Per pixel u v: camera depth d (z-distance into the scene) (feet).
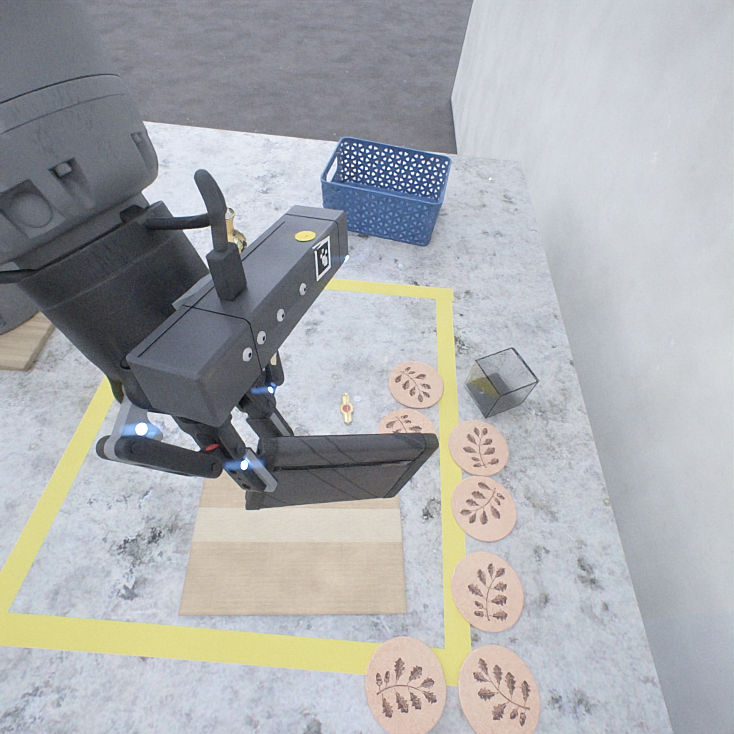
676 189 2.552
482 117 7.343
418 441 0.992
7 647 1.671
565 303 3.771
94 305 0.578
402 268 3.046
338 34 12.562
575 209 3.754
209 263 0.476
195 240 3.070
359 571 1.894
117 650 1.686
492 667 1.721
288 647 1.728
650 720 1.675
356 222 3.273
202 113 9.485
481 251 3.210
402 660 1.714
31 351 2.396
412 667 1.703
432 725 1.606
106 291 0.573
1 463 2.074
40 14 0.452
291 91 10.358
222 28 12.223
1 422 2.192
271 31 12.349
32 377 2.352
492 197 3.619
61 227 0.515
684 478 2.279
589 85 3.730
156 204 0.622
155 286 0.603
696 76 2.492
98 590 1.798
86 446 2.149
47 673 1.634
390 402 2.415
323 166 3.714
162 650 1.695
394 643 1.745
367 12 13.739
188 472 0.713
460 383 2.519
